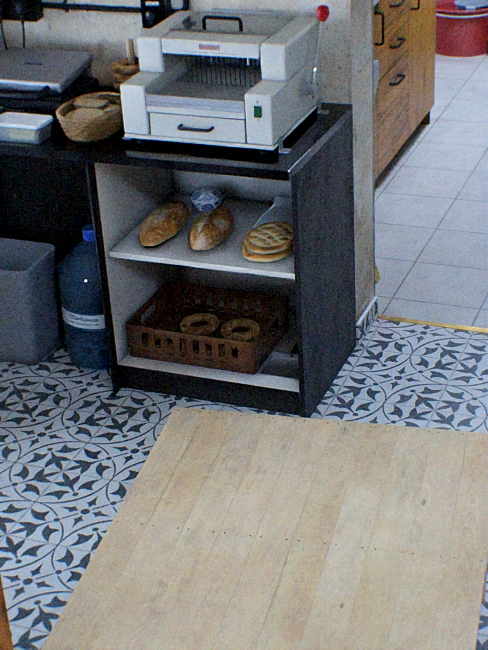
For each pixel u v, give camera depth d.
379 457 3.759
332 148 4.044
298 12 4.108
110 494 3.875
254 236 4.091
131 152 3.896
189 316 4.529
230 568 3.349
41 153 3.974
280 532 3.471
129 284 4.329
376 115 5.574
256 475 3.711
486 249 5.239
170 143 3.947
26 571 3.577
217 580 3.310
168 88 3.966
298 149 3.845
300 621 3.158
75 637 3.151
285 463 3.756
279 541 3.437
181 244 4.173
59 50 4.286
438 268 5.109
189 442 3.880
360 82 4.232
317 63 3.940
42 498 3.876
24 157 4.699
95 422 4.235
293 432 3.899
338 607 3.196
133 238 4.234
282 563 3.356
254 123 3.770
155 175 4.408
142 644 3.116
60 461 4.045
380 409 4.215
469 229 5.419
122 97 3.891
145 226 4.166
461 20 7.427
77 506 3.831
